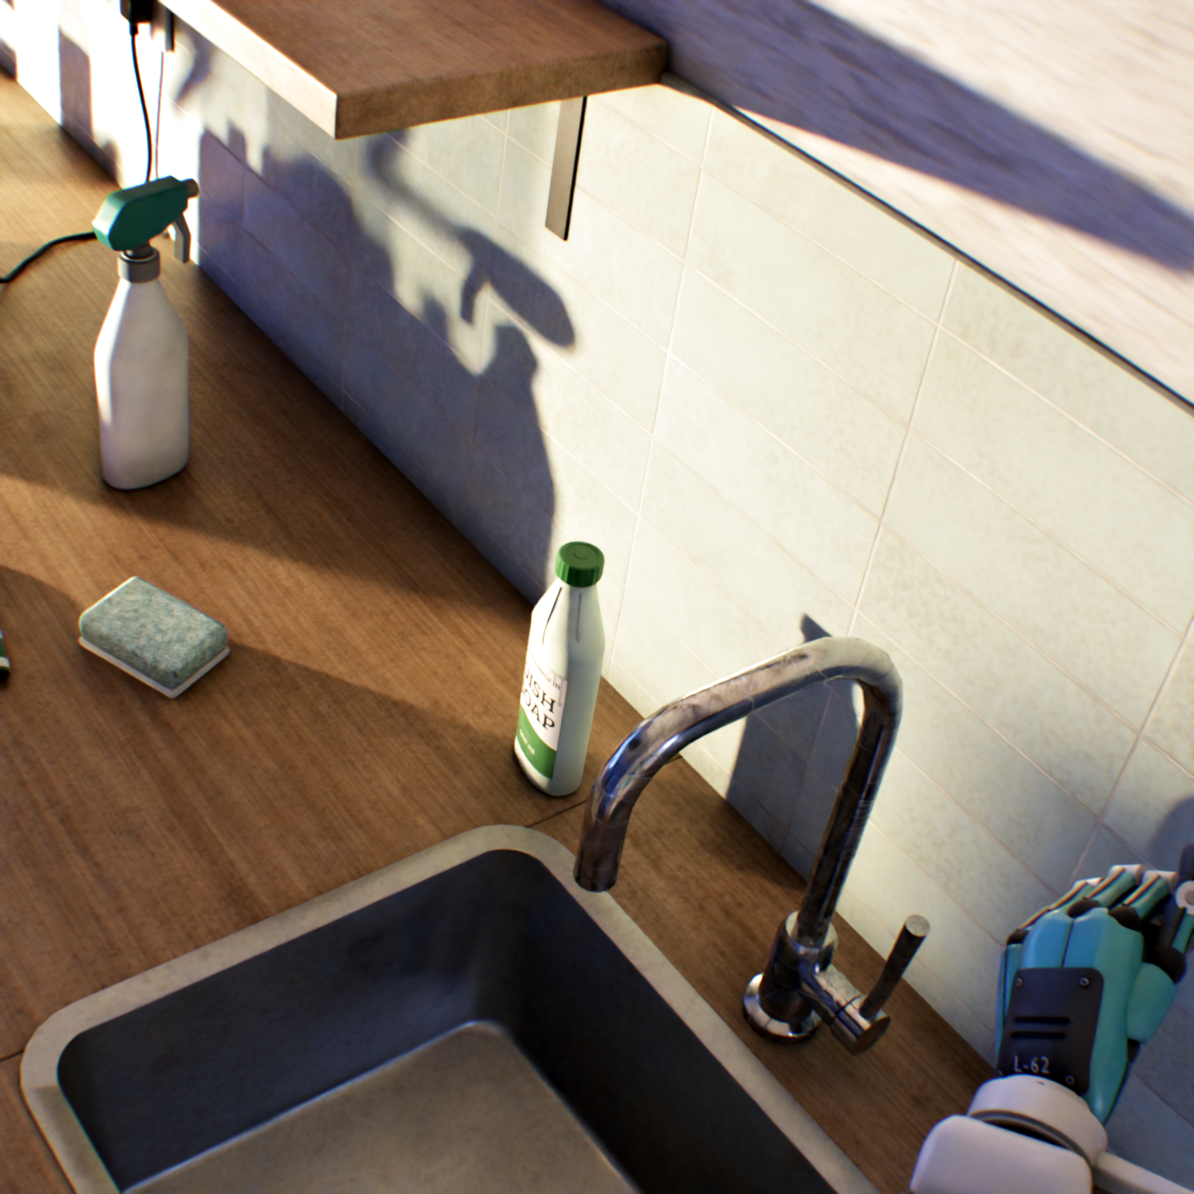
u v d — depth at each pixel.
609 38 0.963
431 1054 1.180
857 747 0.873
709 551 1.091
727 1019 1.017
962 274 0.839
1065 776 0.888
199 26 0.960
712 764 1.164
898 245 0.870
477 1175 1.107
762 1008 1.010
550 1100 1.163
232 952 1.002
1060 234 0.789
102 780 1.098
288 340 1.517
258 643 1.224
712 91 0.961
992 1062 1.010
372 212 1.318
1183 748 0.813
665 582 1.143
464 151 1.182
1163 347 0.761
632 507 1.148
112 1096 0.992
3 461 1.352
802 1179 0.951
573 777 1.135
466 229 1.211
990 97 0.797
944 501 0.901
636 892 1.088
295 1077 1.106
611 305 1.095
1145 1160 0.920
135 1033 0.972
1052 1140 0.470
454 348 1.277
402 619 1.266
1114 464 0.797
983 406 0.856
